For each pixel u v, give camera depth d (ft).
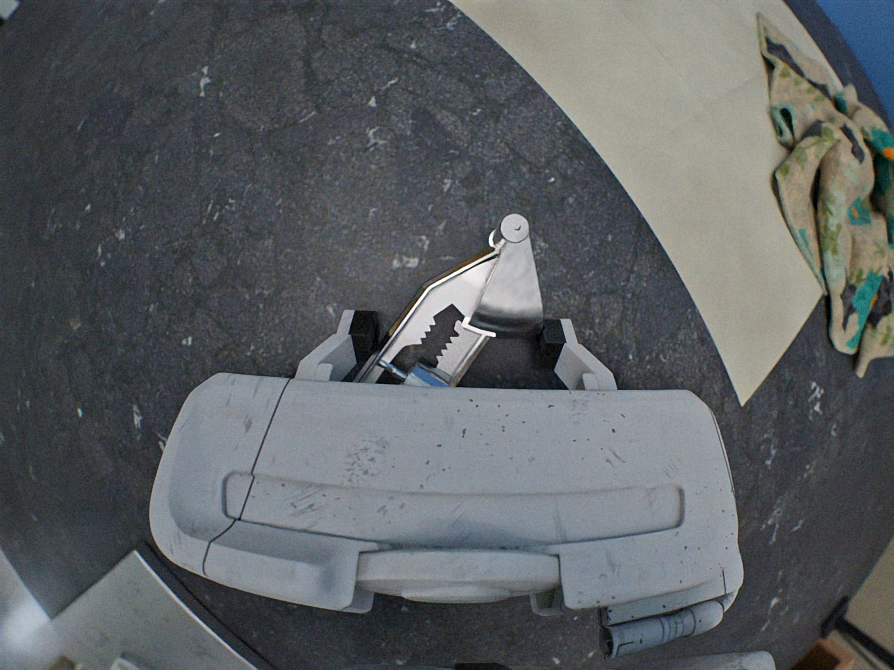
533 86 0.579
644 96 0.589
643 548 0.282
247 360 0.583
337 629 0.621
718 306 0.621
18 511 0.560
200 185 0.559
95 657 0.550
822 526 0.697
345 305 0.587
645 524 0.306
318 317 0.585
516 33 0.570
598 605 0.256
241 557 0.240
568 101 0.583
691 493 0.317
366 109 0.568
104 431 0.572
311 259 0.579
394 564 0.252
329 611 0.617
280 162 0.566
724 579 0.280
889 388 0.693
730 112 0.600
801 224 0.604
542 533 0.307
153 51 0.524
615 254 0.604
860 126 0.473
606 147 0.592
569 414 0.387
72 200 0.536
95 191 0.540
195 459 0.321
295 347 0.586
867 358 0.600
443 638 0.634
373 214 0.580
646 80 0.587
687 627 0.251
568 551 0.286
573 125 0.587
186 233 0.563
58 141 0.518
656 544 0.283
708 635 0.688
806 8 0.596
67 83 0.503
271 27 0.543
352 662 0.629
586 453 0.355
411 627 0.628
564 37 0.574
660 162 0.598
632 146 0.594
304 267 0.579
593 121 0.588
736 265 0.619
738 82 0.597
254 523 0.298
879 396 0.687
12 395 0.546
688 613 0.263
